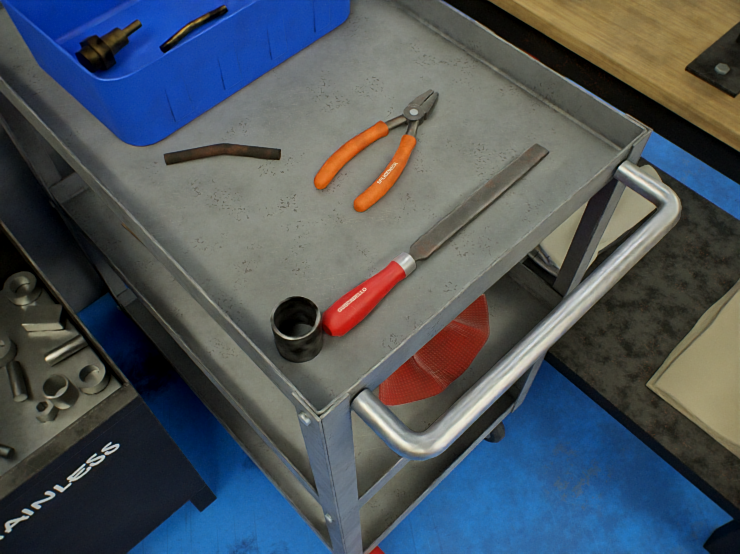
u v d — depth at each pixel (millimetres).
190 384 1271
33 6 774
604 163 717
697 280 1354
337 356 599
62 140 739
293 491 1205
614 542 1281
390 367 576
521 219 678
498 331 992
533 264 1361
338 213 684
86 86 687
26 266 1256
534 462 1363
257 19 725
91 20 834
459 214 669
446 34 824
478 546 1279
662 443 1178
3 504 790
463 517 1307
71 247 1329
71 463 879
